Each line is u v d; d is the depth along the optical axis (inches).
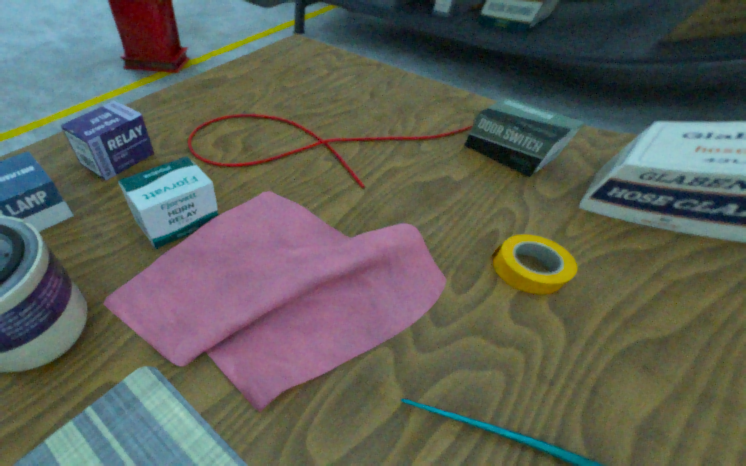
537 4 81.20
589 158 19.34
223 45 104.33
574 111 80.06
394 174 18.83
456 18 91.06
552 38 81.25
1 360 11.23
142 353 12.98
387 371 12.47
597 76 87.73
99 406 11.81
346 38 106.14
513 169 18.95
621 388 12.16
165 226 15.32
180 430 11.34
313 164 19.43
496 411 11.64
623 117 77.50
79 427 11.42
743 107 75.56
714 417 11.90
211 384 12.27
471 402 11.81
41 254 10.49
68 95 88.08
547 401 11.83
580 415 11.62
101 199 17.95
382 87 24.32
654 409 11.87
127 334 13.44
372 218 16.92
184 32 110.44
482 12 87.25
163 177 15.28
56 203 16.32
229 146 20.52
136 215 15.71
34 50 102.84
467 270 15.03
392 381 12.26
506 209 17.17
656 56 72.21
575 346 12.97
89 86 90.68
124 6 84.73
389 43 103.65
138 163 19.66
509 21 84.88
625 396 12.03
